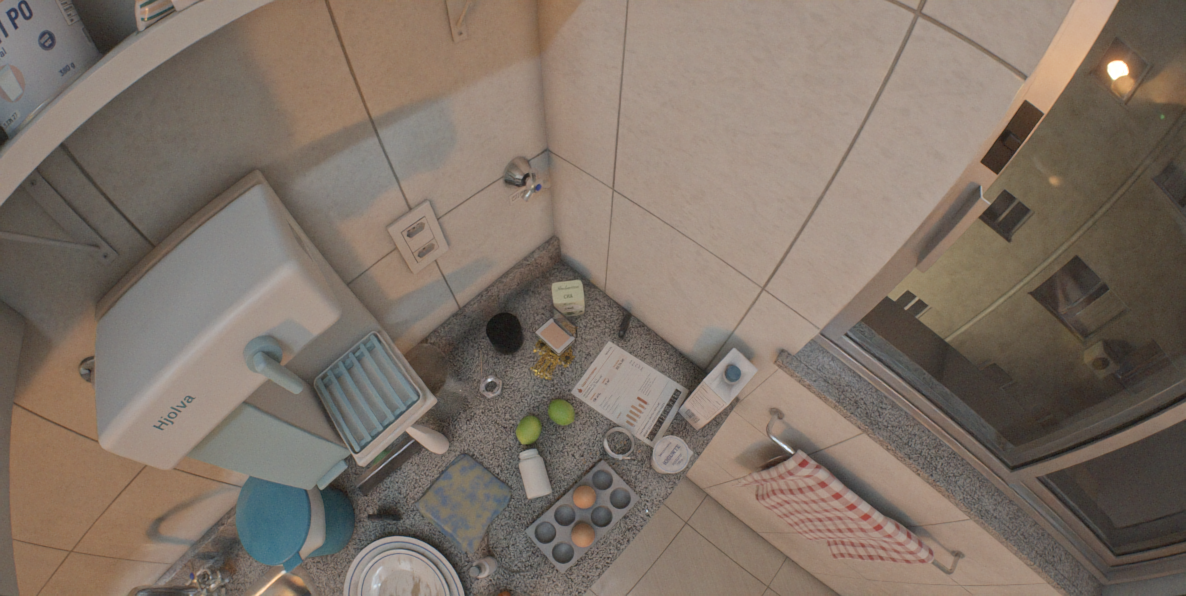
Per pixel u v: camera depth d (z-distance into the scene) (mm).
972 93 208
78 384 210
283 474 386
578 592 555
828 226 396
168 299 223
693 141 465
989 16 163
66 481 198
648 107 480
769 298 539
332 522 517
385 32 355
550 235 907
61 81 85
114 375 177
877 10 227
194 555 429
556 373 798
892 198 319
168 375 190
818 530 728
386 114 423
